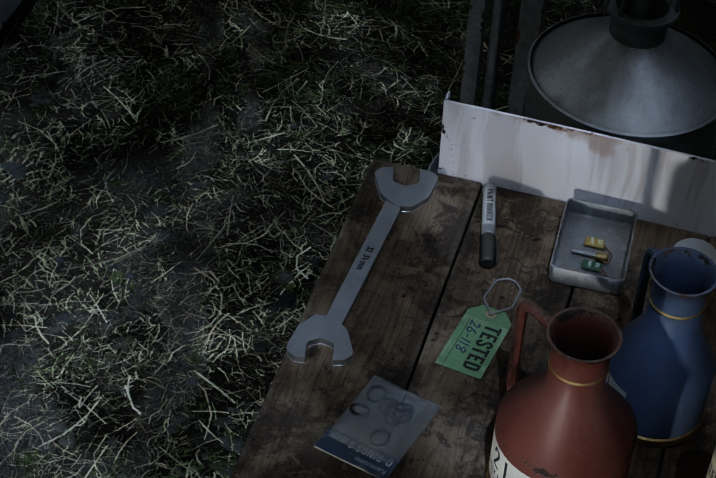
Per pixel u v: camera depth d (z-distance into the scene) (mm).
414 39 3700
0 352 2950
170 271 3130
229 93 3508
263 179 3332
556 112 2435
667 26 2397
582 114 2423
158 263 3141
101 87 3483
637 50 2426
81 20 3639
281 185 3318
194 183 3299
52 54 3546
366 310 1916
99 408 2886
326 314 1905
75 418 2865
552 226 2045
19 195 3233
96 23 3635
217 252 3177
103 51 3568
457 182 2083
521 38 2844
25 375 2919
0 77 3477
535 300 1955
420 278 1960
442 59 3659
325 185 3337
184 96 3487
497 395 1848
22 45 3559
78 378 2927
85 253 3141
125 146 3361
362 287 1940
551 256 2009
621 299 1972
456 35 3726
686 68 2459
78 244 3155
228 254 3167
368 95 3547
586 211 2053
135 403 2902
